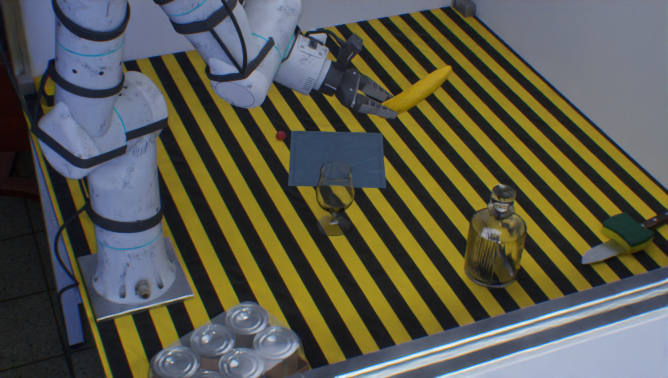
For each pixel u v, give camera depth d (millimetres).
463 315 1905
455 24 2844
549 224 2135
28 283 3258
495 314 1910
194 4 1556
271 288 1946
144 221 1801
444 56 2695
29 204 3584
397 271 1998
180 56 2646
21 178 3550
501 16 2758
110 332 1837
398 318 1893
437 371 690
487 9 2820
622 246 2067
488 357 702
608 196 2221
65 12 1466
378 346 1833
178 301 1902
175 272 1947
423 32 2799
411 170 2274
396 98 1881
